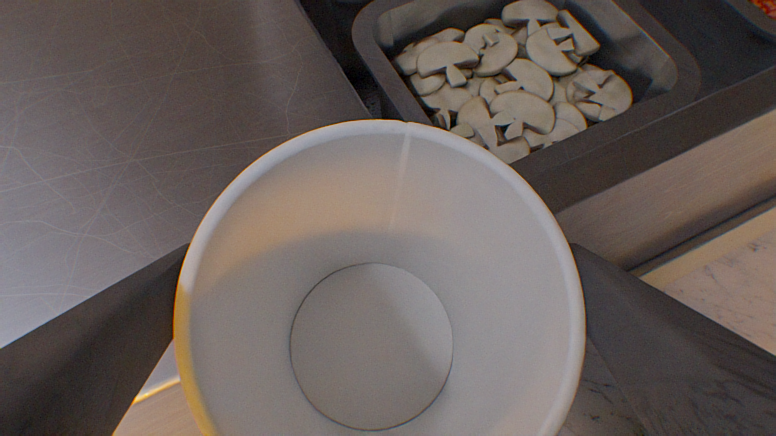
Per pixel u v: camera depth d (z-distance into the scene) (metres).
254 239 0.162
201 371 0.132
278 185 0.152
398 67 0.411
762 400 0.081
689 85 0.360
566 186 0.321
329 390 0.224
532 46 0.414
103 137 0.307
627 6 0.394
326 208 0.181
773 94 0.349
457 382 0.211
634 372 0.110
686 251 0.490
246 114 0.313
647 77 0.394
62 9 0.354
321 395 0.223
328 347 0.228
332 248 0.213
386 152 0.156
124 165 0.298
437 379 0.226
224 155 0.300
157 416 0.277
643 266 0.503
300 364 0.226
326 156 0.153
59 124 0.312
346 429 0.216
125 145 0.304
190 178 0.294
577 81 0.395
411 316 0.233
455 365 0.223
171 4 0.355
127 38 0.342
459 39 0.417
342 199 0.179
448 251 0.199
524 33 0.430
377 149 0.154
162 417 0.281
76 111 0.316
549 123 0.382
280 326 0.213
